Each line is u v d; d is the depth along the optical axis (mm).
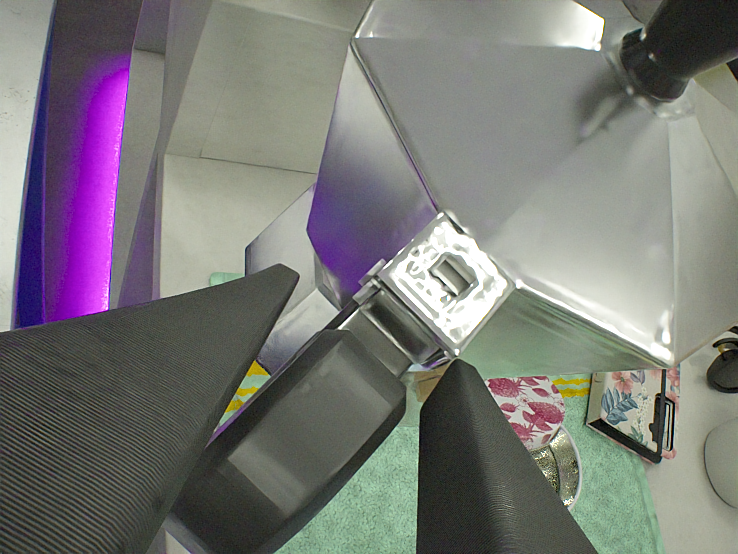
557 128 96
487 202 92
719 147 110
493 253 91
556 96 98
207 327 59
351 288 146
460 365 91
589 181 96
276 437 68
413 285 84
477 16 102
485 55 98
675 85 100
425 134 94
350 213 127
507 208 92
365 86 98
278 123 423
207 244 414
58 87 1407
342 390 72
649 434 472
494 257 91
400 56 96
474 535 55
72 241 1250
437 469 74
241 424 68
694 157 104
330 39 363
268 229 200
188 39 392
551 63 99
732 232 108
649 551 441
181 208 418
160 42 1394
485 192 92
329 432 70
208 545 69
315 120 426
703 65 94
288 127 428
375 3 101
